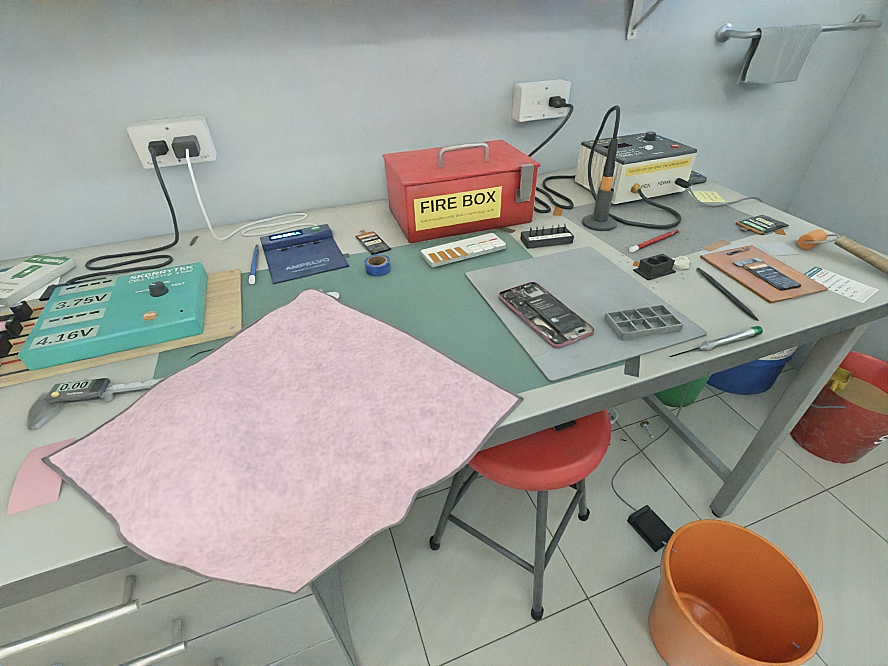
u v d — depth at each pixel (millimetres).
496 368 576
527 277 739
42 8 665
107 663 556
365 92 883
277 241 828
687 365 573
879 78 1252
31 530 419
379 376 566
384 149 960
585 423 862
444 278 748
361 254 818
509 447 822
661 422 1491
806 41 1087
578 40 968
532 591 1094
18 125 732
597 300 684
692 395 1498
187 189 873
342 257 805
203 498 424
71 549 404
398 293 716
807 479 1315
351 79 861
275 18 767
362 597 1092
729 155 1318
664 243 827
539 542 925
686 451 1400
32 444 497
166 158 801
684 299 687
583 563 1143
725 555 972
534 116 997
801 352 1640
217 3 730
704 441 1428
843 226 1419
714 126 1236
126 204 852
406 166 836
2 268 806
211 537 428
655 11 990
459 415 514
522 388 548
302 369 579
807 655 750
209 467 440
